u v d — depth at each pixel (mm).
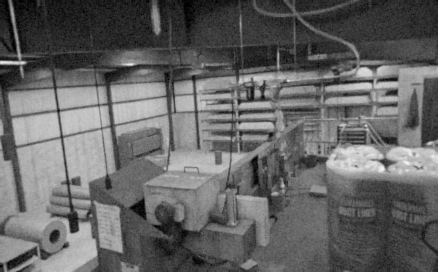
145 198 2177
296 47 9699
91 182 2193
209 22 2949
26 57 14591
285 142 7099
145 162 2667
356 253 3125
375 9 2338
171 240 1980
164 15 3154
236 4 2805
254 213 2132
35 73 15380
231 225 2061
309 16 2550
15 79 16150
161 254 2283
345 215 3118
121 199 2132
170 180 2194
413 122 7774
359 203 3037
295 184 7381
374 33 2366
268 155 5644
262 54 10206
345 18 2437
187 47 3018
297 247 4692
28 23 4079
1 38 4095
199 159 26302
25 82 15832
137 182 2369
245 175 4946
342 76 2292
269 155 5803
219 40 2932
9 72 16276
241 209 2172
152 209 2164
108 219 2172
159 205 1966
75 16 3694
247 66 8084
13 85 16303
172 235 2008
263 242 2136
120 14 3397
